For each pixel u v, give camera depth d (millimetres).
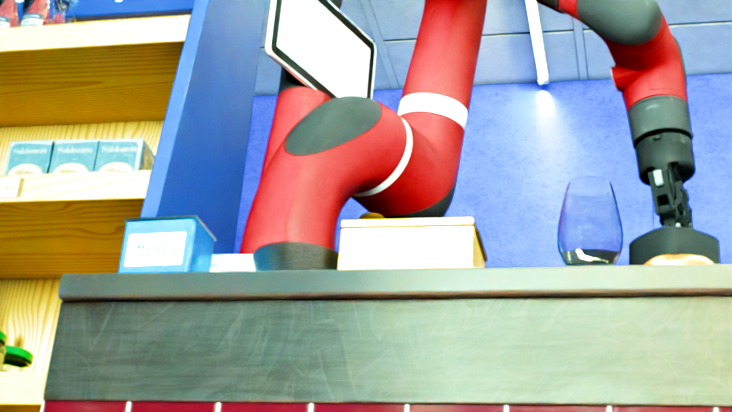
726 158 3802
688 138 1734
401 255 1411
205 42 2007
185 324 1391
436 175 1856
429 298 1345
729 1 3610
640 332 1277
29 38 2065
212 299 1397
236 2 2164
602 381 1263
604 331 1286
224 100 2089
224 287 1388
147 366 1378
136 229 1502
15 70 2137
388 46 3954
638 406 1248
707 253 1515
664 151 1711
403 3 3742
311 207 1708
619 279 1294
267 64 4102
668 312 1280
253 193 4101
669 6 3654
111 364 1389
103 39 2031
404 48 3957
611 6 1692
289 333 1360
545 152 3941
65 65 2110
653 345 1268
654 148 1719
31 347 2103
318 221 1711
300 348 1349
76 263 2086
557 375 1276
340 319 1354
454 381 1296
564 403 1262
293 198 1705
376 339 1335
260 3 2299
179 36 2001
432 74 1950
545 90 4040
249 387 1341
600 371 1268
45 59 2098
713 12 3663
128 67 2100
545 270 1316
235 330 1375
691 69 3936
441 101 1932
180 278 1405
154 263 1473
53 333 2106
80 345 1407
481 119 4043
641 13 1681
